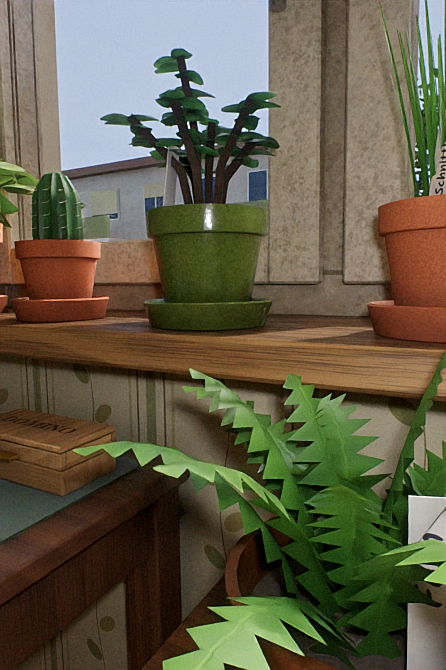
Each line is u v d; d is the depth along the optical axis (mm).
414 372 277
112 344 387
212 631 143
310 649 219
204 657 130
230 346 334
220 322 383
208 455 474
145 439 511
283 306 548
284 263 517
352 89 463
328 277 519
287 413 427
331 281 518
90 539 346
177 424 488
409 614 194
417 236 306
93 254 506
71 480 388
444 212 289
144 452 221
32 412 476
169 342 359
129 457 471
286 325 424
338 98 493
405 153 450
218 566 482
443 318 291
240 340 333
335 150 501
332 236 512
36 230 501
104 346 392
